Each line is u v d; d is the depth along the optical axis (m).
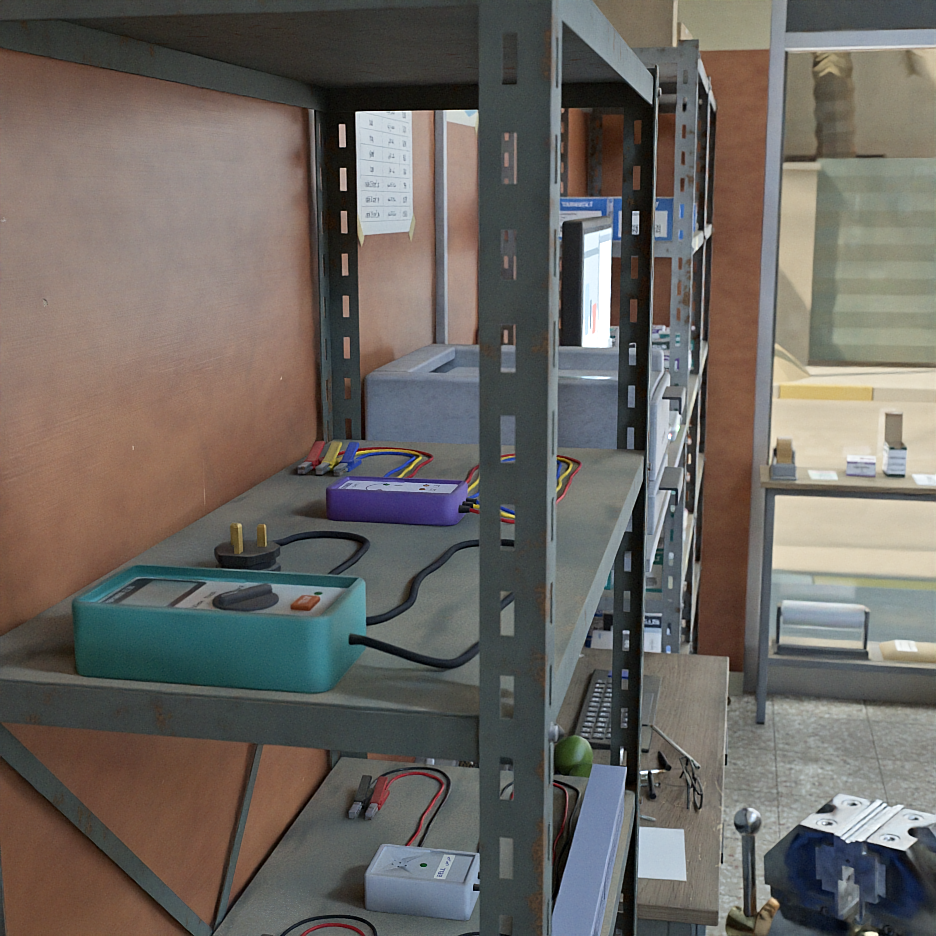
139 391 1.127
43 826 0.996
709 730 2.307
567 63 1.265
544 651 0.748
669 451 2.334
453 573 1.054
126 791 1.133
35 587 0.971
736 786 3.805
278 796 1.521
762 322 4.274
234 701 0.798
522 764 0.764
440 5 0.691
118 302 1.083
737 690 4.494
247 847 1.428
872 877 2.325
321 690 0.799
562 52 1.168
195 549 1.127
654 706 2.394
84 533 1.041
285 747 1.538
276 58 1.213
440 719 0.773
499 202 0.702
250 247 1.367
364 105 1.543
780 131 4.146
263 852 1.478
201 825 1.299
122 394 1.096
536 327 0.712
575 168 3.915
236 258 1.331
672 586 2.731
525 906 0.782
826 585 5.759
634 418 1.557
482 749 0.768
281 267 1.461
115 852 1.101
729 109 4.130
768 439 4.459
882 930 2.368
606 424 1.632
